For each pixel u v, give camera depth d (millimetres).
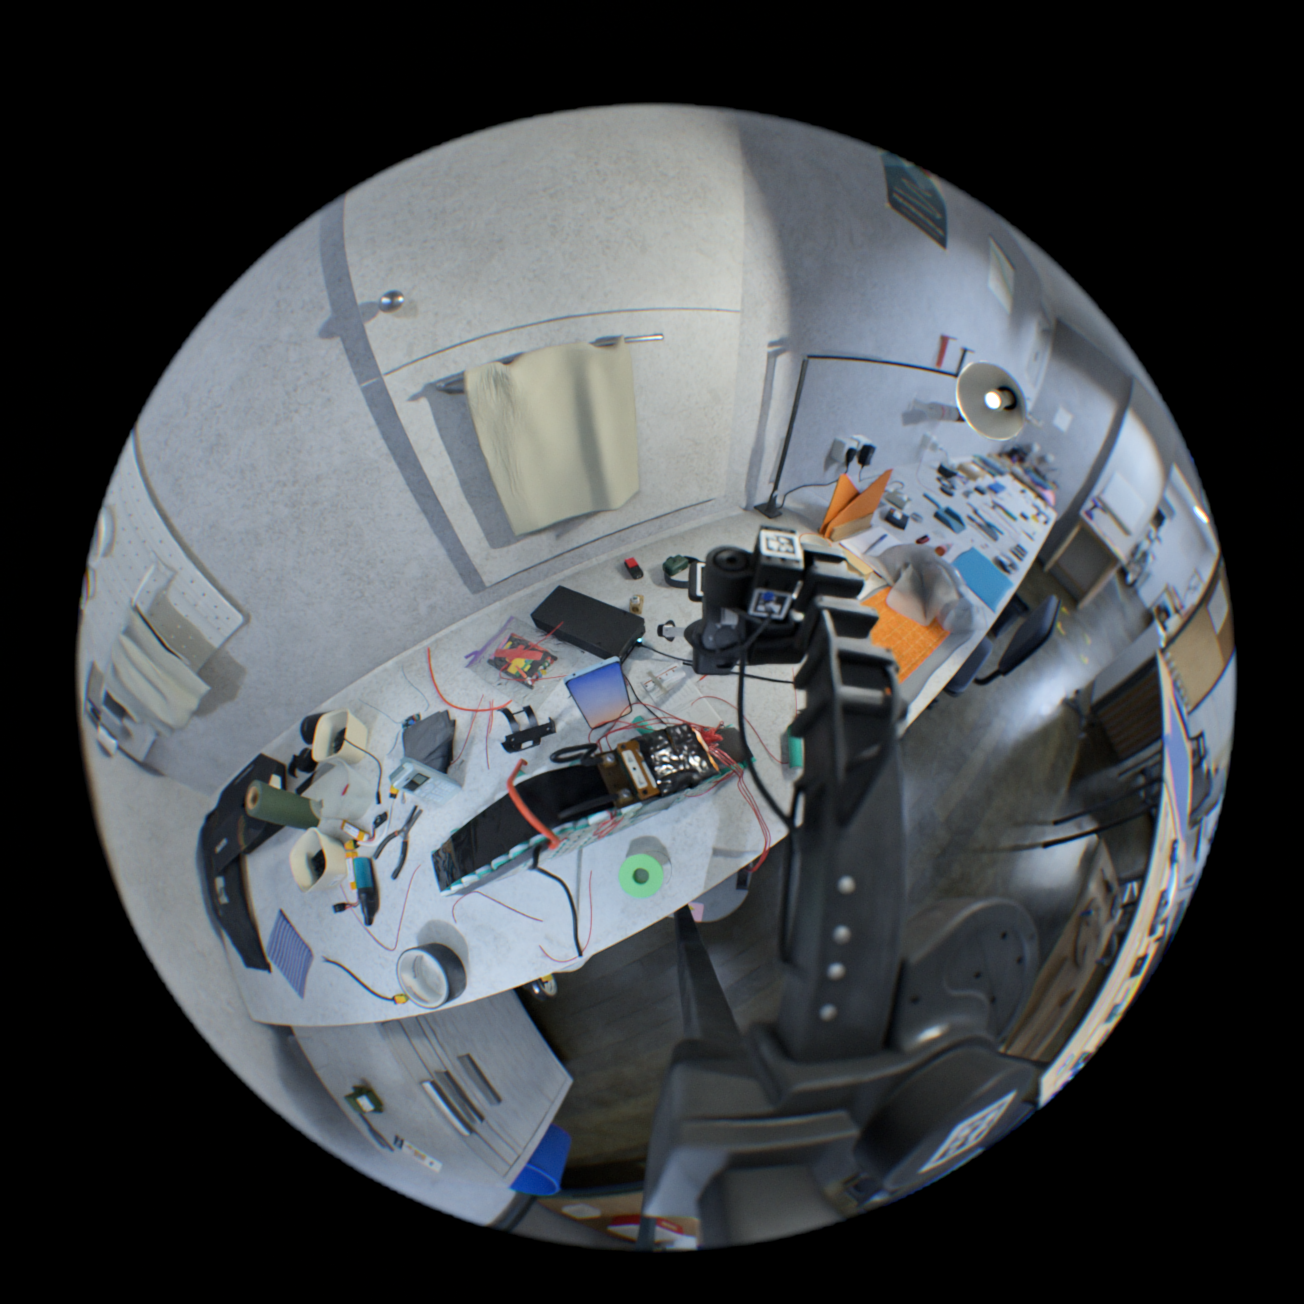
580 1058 679
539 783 307
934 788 1099
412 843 430
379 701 570
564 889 367
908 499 862
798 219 216
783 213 204
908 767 1158
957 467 1143
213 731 374
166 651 175
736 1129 52
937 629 604
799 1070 76
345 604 478
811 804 158
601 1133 478
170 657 187
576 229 190
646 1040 723
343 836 425
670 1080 94
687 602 661
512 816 301
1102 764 953
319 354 170
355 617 509
